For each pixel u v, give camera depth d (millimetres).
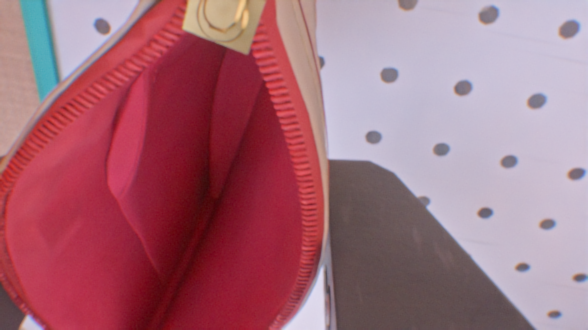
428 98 170
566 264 205
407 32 158
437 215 200
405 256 86
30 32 173
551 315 227
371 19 157
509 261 209
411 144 182
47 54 177
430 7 152
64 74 185
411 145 182
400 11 154
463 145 179
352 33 161
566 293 215
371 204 99
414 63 164
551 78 160
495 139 176
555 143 174
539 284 214
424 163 186
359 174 108
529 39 154
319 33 162
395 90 170
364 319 75
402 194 102
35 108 192
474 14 152
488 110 170
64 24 173
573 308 220
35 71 182
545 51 155
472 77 164
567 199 187
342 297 78
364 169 109
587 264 204
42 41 174
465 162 183
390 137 182
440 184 191
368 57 165
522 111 168
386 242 89
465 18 153
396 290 80
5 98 191
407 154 185
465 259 86
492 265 211
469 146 179
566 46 153
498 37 155
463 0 150
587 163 176
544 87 162
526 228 197
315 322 251
